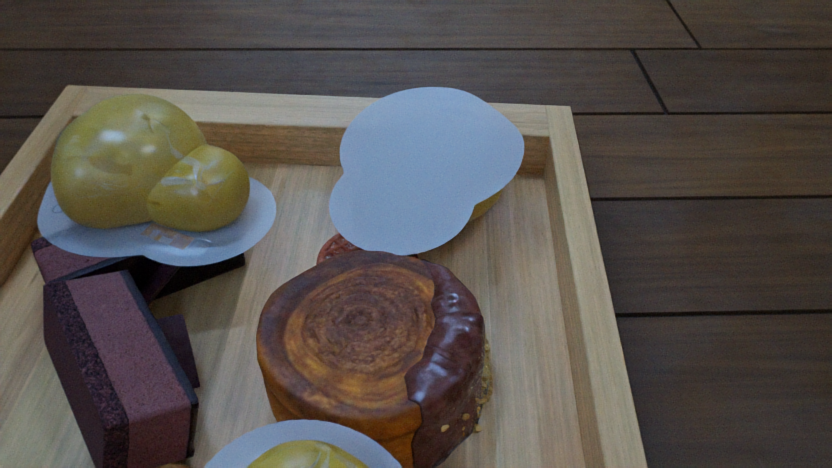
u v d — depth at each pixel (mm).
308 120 512
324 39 694
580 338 381
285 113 518
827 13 763
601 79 653
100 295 374
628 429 334
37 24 702
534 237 477
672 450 379
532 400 384
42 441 359
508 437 367
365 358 351
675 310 450
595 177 547
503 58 677
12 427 364
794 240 501
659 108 620
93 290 376
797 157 573
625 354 424
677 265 480
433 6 752
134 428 319
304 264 453
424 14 738
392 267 397
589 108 617
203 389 383
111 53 666
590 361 363
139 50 674
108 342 349
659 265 479
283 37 695
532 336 415
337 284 386
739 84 652
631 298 457
